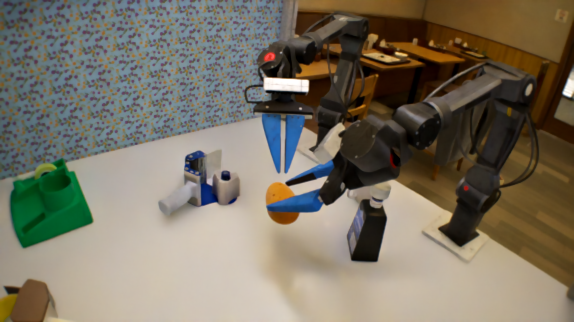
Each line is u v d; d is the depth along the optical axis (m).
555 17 3.473
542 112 3.938
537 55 3.800
